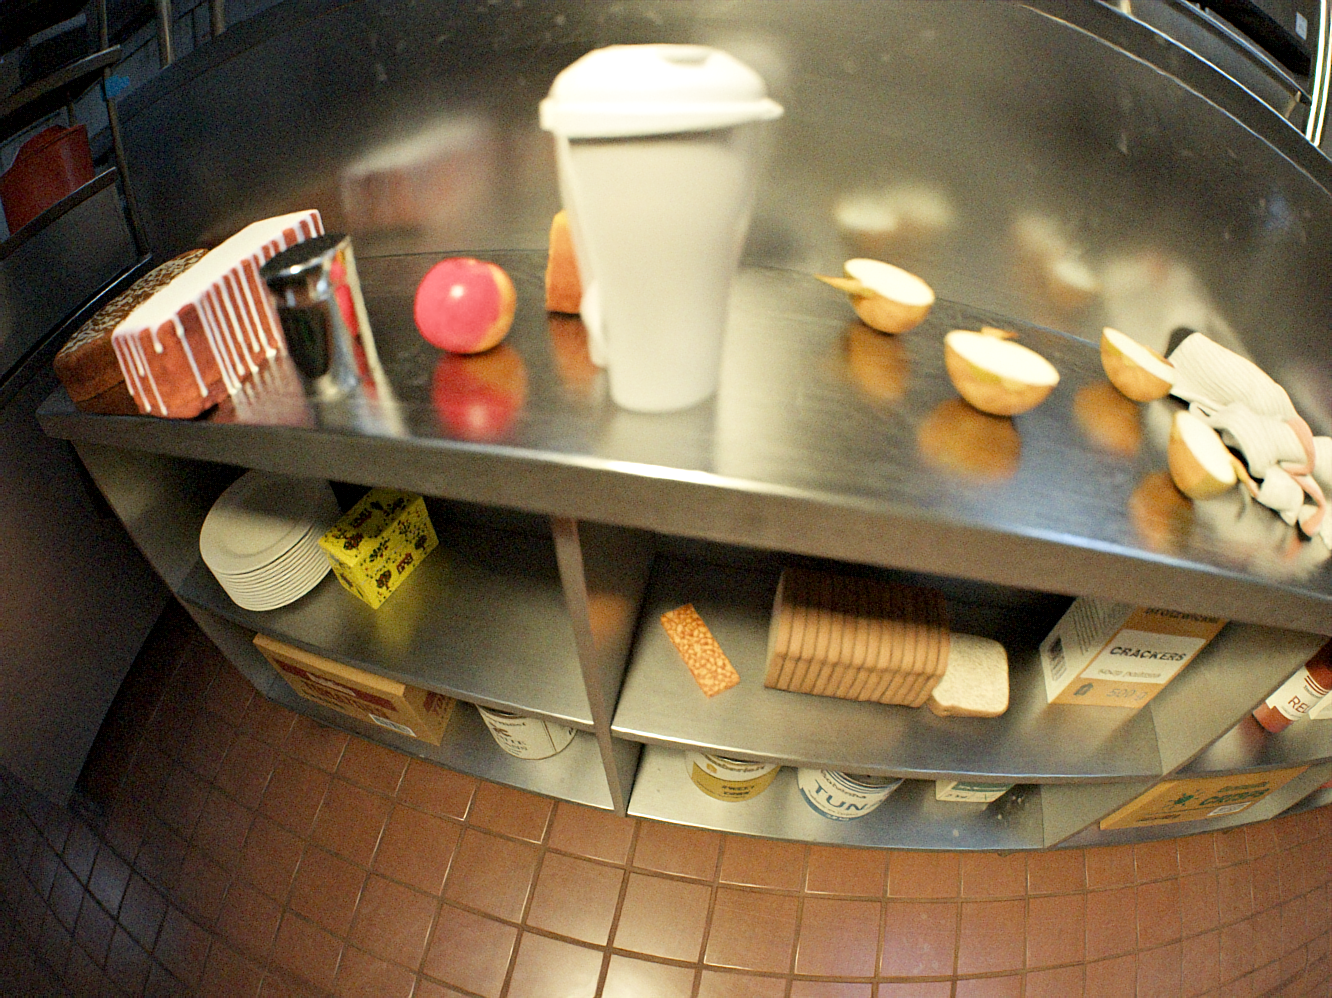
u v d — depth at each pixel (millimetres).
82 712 785
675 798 891
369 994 732
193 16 1754
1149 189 327
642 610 732
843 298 455
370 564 676
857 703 648
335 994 715
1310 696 466
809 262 479
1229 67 229
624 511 326
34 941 476
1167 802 689
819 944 859
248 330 370
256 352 385
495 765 913
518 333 400
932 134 367
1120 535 282
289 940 767
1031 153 350
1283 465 300
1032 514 290
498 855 960
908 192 410
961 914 872
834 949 850
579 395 346
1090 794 710
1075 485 309
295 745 1060
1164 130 281
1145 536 282
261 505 718
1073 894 859
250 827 913
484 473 325
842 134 387
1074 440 342
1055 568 293
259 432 335
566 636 702
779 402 346
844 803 796
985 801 858
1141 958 718
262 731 1068
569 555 413
